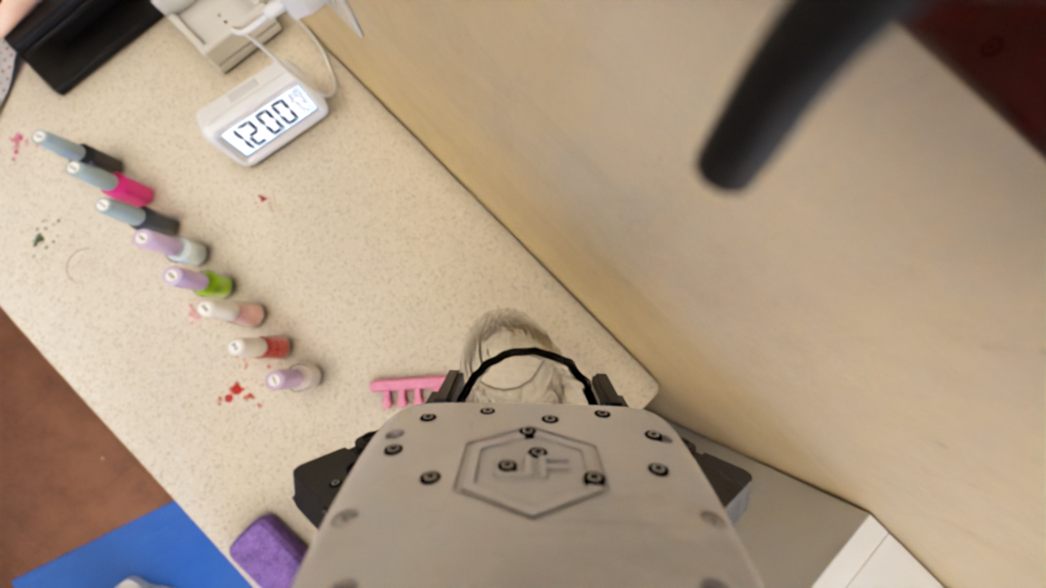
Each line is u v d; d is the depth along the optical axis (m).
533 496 0.095
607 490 0.099
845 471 0.269
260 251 0.501
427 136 0.482
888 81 0.089
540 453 0.113
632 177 0.201
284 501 0.468
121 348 0.478
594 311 0.499
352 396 0.486
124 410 0.470
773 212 0.145
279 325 0.491
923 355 0.141
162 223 0.475
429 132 0.459
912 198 0.104
